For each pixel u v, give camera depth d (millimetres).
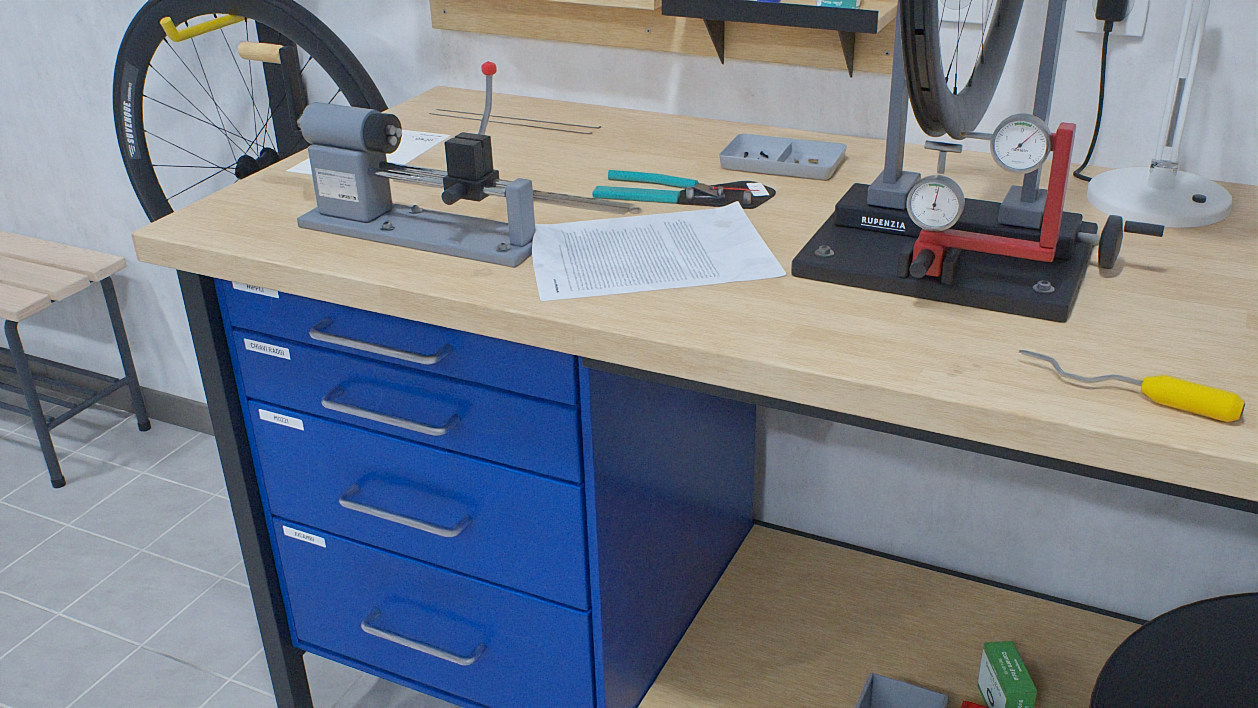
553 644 1609
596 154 1732
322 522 1708
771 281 1348
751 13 1635
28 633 2203
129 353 2713
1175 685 1616
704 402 1754
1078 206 1517
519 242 1412
